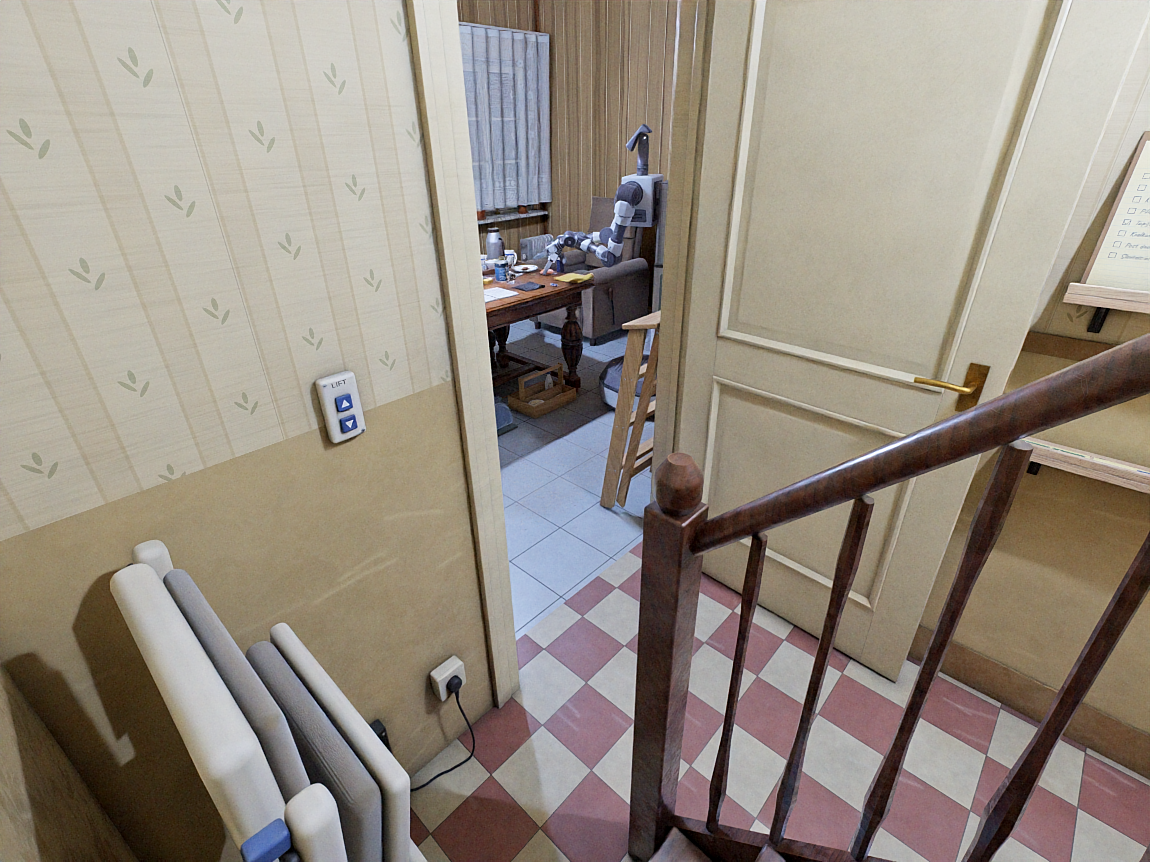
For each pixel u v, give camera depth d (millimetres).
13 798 613
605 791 1557
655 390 2350
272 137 872
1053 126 1146
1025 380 1452
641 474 2963
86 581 874
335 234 984
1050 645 1633
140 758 1021
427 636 1466
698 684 1848
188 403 899
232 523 1008
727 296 1791
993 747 1658
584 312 4576
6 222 698
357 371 1092
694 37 1635
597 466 3039
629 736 1694
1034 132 1168
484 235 5589
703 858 1240
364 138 970
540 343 4790
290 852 513
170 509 928
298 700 833
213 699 586
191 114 793
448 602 1485
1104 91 1083
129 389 838
